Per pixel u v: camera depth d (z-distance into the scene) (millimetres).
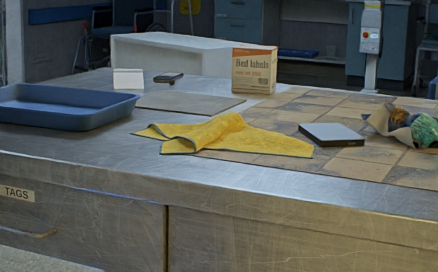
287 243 900
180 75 1702
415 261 835
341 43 7391
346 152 1072
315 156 1045
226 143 1092
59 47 6346
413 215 809
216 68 3337
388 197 871
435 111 1403
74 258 1050
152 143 1100
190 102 1405
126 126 1207
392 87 6767
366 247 857
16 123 1192
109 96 1329
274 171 970
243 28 7180
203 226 946
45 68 6198
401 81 6717
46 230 1060
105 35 6362
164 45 3480
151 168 968
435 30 6489
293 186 906
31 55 5991
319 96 1523
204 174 948
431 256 825
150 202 970
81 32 6633
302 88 1614
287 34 7614
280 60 7715
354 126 1248
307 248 890
